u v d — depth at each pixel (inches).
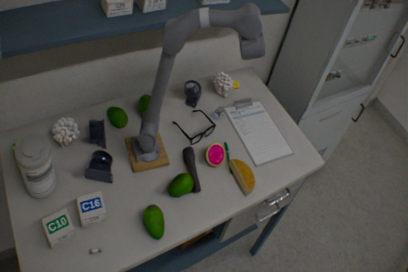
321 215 93.08
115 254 37.73
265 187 49.49
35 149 35.68
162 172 46.77
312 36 60.27
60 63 43.01
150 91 56.58
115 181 43.96
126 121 48.82
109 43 45.66
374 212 98.57
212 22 33.18
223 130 54.89
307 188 98.32
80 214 37.83
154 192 44.42
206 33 55.24
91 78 47.85
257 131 56.48
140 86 54.81
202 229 42.73
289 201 62.28
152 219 39.04
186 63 57.41
